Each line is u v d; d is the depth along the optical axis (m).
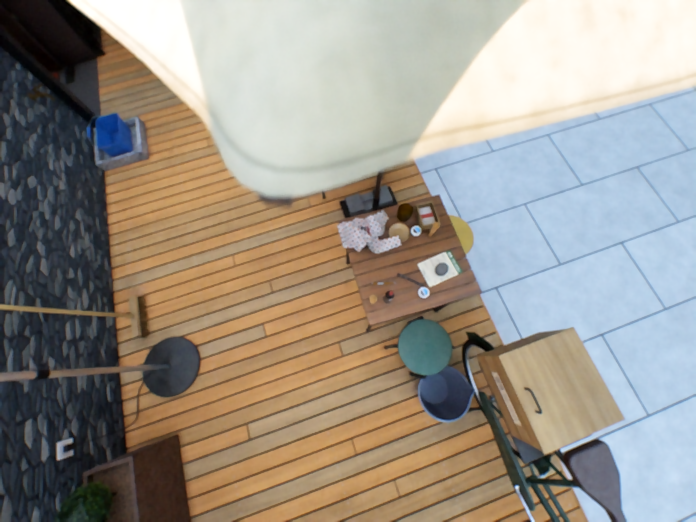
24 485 1.272
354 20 0.130
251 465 1.812
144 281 2.203
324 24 0.128
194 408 1.947
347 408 1.906
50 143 2.037
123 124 2.501
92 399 1.736
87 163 2.351
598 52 0.231
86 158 2.357
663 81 0.257
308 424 1.880
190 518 1.726
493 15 0.181
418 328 1.622
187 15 0.191
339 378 1.965
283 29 0.131
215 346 2.044
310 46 0.128
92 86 2.847
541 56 0.207
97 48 2.916
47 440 1.424
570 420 1.000
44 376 1.148
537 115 0.214
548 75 0.213
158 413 1.914
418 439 1.842
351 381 1.957
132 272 2.227
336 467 1.802
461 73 0.172
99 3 0.264
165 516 1.550
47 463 1.390
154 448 1.634
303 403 1.932
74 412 1.603
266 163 0.127
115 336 2.070
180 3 0.198
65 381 1.611
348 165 0.134
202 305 2.137
